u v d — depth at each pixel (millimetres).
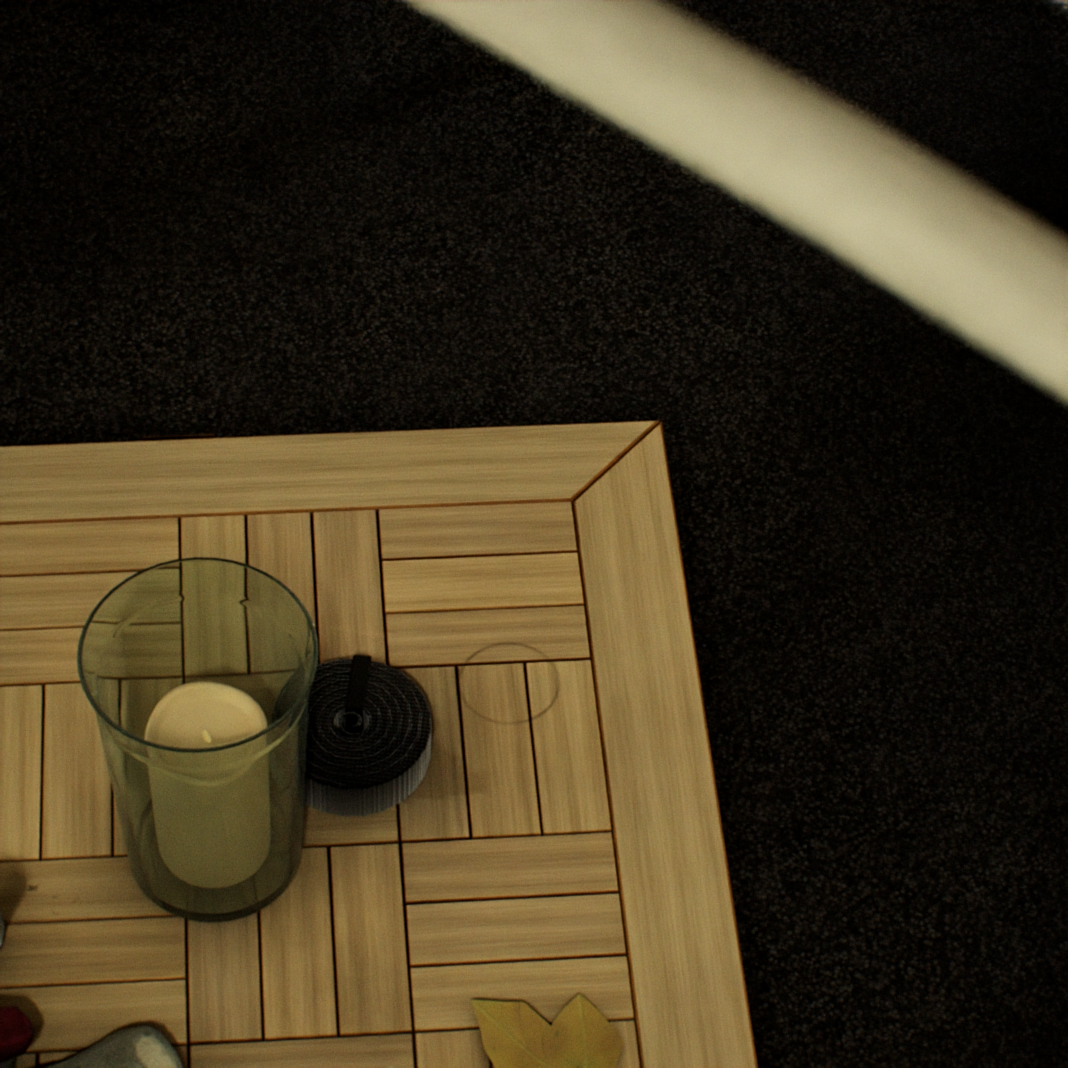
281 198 3239
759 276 3201
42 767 1878
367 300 3148
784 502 3000
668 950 1812
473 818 1866
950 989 2648
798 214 193
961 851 2743
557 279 3182
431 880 1835
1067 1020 2633
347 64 3383
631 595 1986
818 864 2726
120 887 1820
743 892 2702
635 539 2017
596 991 1791
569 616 1972
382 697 1879
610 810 1877
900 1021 2624
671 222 3246
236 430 3023
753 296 3182
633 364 3109
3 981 1773
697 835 1867
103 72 3354
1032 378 190
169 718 1747
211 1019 1765
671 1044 1770
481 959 1801
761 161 193
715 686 2849
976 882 2722
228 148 3285
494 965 1799
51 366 3066
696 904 1834
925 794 2781
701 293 3180
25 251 3169
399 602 1972
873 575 2946
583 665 1947
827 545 2967
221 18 3422
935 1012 2632
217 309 3129
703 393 3089
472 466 2051
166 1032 1757
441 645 1951
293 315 3129
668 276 3194
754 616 2905
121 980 1779
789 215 194
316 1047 1757
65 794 1861
